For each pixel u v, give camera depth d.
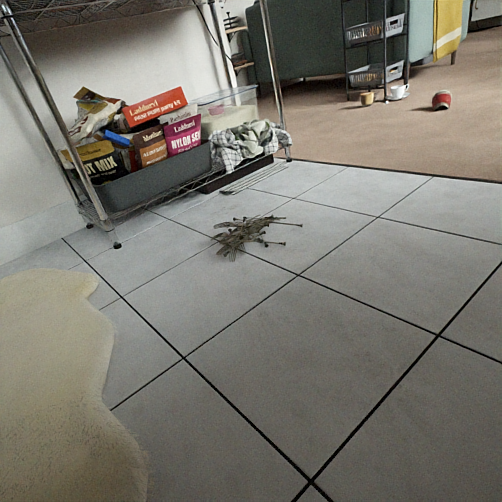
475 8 4.046
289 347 0.672
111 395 0.666
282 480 0.473
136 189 1.220
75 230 1.467
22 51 0.916
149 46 1.457
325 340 0.667
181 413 0.598
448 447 0.463
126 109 1.164
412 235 0.900
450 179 1.121
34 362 0.737
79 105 1.201
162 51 1.495
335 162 1.487
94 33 1.325
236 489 0.476
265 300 0.809
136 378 0.690
